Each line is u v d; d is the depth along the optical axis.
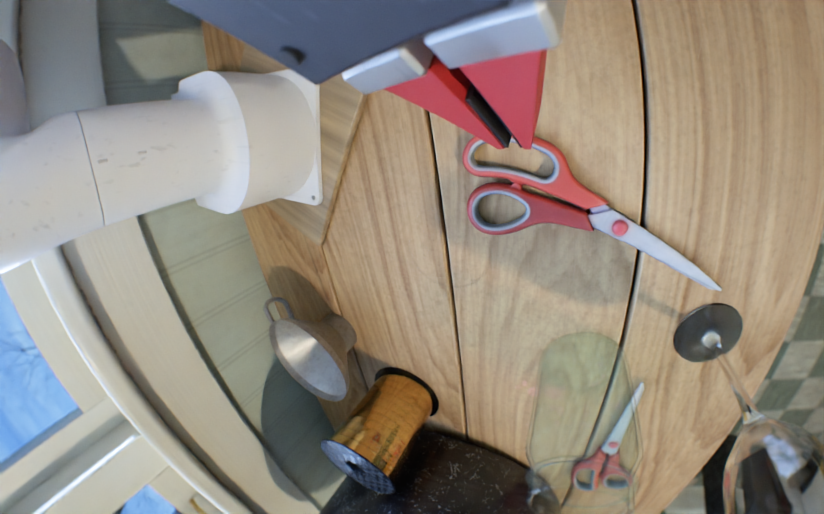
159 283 0.266
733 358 0.150
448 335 0.272
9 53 0.060
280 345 0.328
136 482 0.228
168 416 0.259
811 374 0.589
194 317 0.318
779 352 0.672
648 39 0.115
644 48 0.119
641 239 0.156
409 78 0.070
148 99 0.244
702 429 0.180
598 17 0.123
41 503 0.117
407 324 0.291
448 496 0.256
